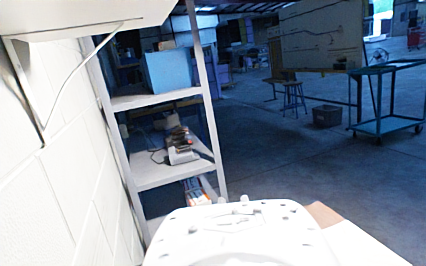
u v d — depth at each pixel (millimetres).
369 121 3270
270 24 21264
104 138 1077
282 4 28430
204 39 29006
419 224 1698
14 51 420
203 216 166
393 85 3221
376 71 2624
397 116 3276
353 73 2814
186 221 161
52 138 514
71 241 463
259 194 2364
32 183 380
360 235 743
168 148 1522
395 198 1980
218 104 6760
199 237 131
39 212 378
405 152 2632
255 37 19273
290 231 129
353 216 1869
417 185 2088
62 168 512
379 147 2836
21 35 403
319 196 2172
